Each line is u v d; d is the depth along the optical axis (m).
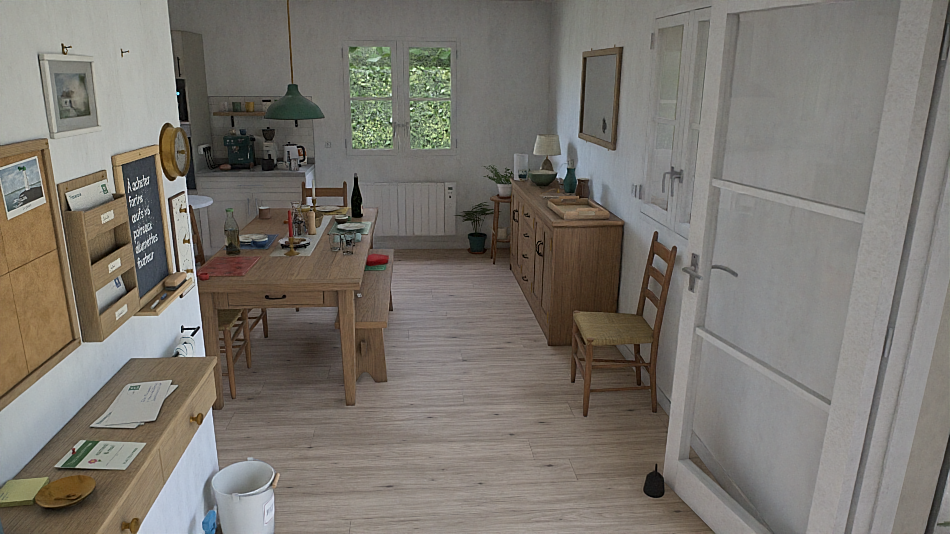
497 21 6.403
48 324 1.449
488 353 4.357
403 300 5.364
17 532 1.159
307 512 2.746
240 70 6.309
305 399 3.709
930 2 1.613
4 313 1.290
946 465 2.104
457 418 3.524
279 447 3.225
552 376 4.031
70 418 1.553
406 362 4.206
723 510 2.568
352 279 3.410
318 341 4.519
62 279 1.511
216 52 6.244
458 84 6.536
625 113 4.251
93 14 1.691
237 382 3.901
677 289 3.452
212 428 2.650
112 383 1.733
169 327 2.204
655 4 3.688
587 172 5.207
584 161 5.293
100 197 1.687
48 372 1.462
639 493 2.897
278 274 3.481
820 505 2.084
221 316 3.702
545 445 3.273
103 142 1.745
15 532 1.159
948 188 1.752
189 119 5.838
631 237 4.175
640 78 3.958
